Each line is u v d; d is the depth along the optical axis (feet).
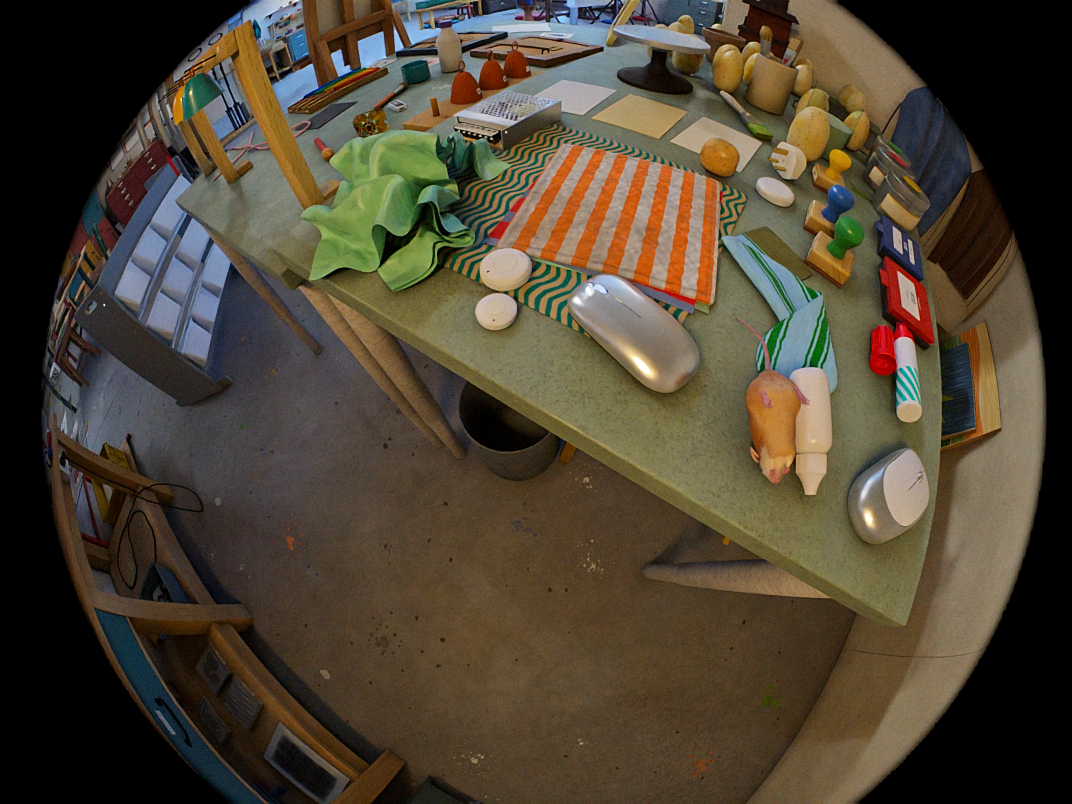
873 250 1.127
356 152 1.061
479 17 13.563
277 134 0.992
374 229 0.903
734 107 1.568
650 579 3.255
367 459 3.749
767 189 1.170
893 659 1.957
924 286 1.070
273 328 4.504
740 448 0.808
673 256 1.019
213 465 3.696
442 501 3.579
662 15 13.163
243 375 4.210
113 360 4.542
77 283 4.546
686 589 3.200
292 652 2.890
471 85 1.650
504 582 3.272
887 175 1.210
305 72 11.504
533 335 0.932
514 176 1.212
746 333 0.935
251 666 2.322
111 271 1.966
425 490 3.622
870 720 1.662
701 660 2.909
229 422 3.933
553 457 3.606
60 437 1.447
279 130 0.987
